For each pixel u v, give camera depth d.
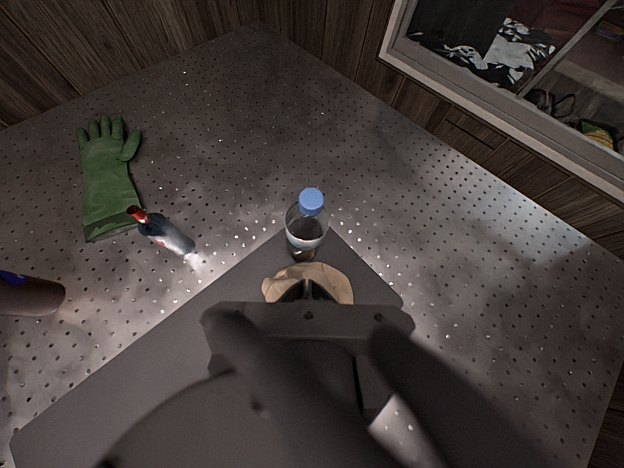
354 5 0.743
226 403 0.051
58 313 0.383
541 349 0.396
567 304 0.428
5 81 0.543
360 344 0.129
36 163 0.502
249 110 0.598
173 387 0.346
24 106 0.591
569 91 2.143
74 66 0.605
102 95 0.595
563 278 0.449
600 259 0.469
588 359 0.391
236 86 0.633
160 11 0.651
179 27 0.706
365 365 0.130
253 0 0.805
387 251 0.455
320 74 0.671
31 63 0.552
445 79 0.709
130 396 0.340
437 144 0.579
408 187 0.521
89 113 0.568
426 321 0.405
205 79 0.639
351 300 0.392
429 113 0.790
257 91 0.629
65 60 0.587
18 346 0.362
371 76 0.856
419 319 0.405
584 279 0.450
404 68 0.771
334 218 0.480
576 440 0.345
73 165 0.504
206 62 0.670
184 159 0.524
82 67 0.617
